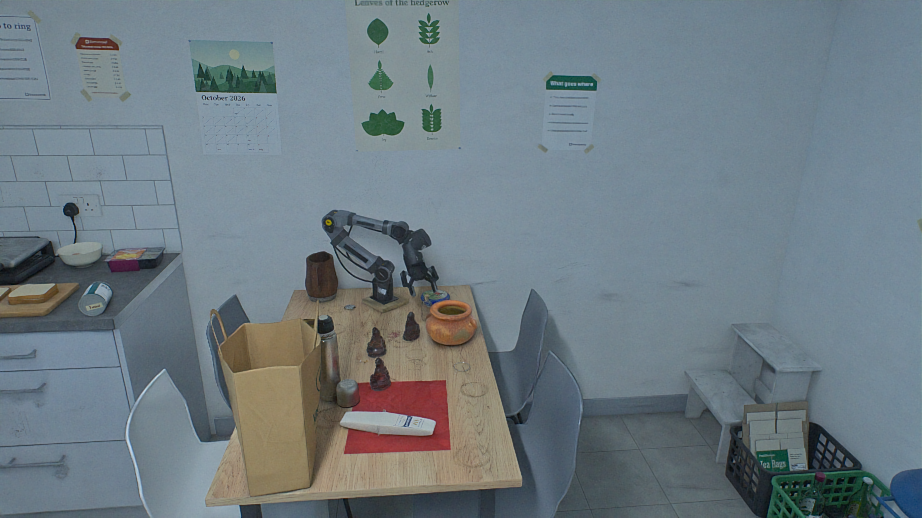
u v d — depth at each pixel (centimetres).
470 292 246.9
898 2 205.8
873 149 218.3
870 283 221.2
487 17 221.3
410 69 224.7
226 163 229.8
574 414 168.2
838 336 238.3
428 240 223.9
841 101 233.7
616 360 280.9
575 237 256.4
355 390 168.2
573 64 230.7
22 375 187.9
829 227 241.9
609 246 259.6
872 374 221.2
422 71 225.4
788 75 241.3
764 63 238.6
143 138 222.7
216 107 222.1
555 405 184.8
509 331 269.2
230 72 218.3
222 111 222.8
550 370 188.7
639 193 252.4
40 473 201.0
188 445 183.4
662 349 281.4
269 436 131.5
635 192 252.1
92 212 229.3
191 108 221.4
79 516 216.4
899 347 208.7
